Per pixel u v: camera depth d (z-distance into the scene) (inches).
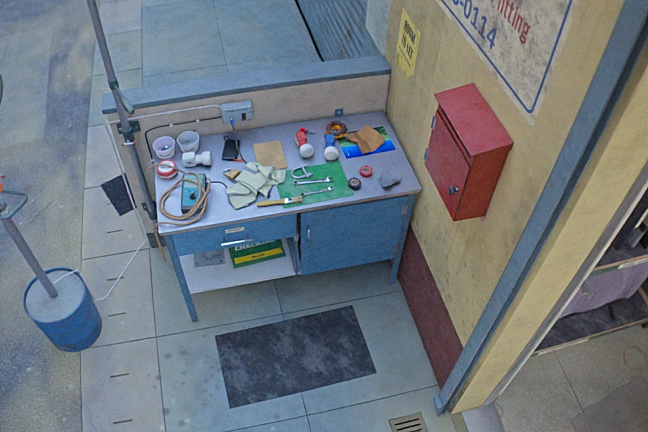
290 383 102.82
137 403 99.19
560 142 53.79
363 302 114.63
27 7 191.79
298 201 90.61
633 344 108.42
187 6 189.41
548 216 54.13
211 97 95.02
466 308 84.87
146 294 114.47
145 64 166.50
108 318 110.47
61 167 137.70
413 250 105.51
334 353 107.01
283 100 99.29
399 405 100.49
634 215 76.21
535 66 55.41
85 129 147.09
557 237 57.26
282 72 97.95
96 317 105.44
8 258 119.06
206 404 99.72
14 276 116.04
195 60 167.82
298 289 116.32
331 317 112.10
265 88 96.22
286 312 112.75
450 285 89.96
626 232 78.70
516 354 82.55
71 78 162.16
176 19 183.66
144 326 109.65
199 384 102.21
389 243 104.76
